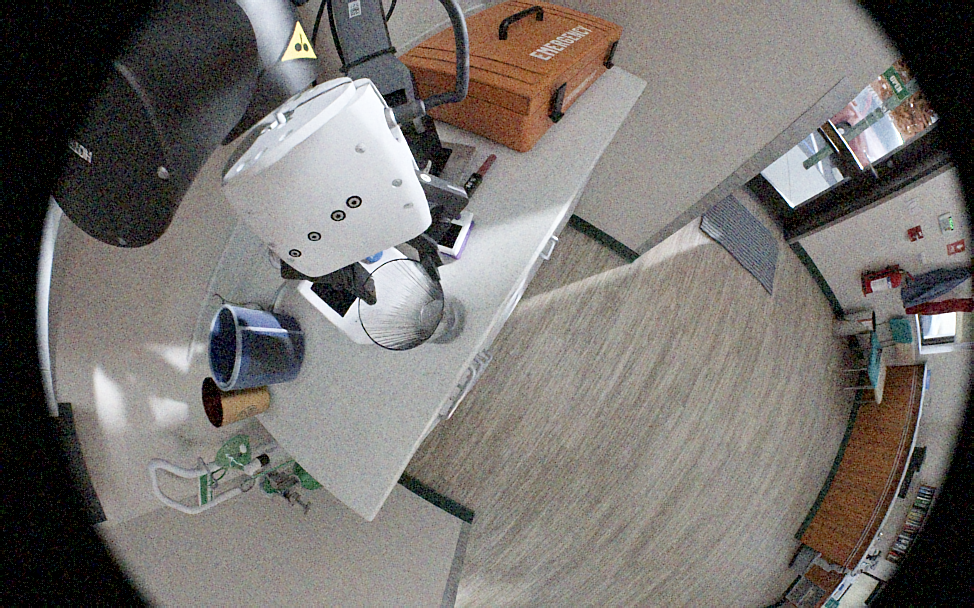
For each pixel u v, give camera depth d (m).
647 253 1.259
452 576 0.614
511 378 1.182
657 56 0.330
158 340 0.173
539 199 0.355
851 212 0.612
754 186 1.270
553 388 1.176
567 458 1.130
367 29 0.137
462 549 0.788
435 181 0.145
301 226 0.105
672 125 0.480
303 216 0.101
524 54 0.259
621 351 1.196
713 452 1.113
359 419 0.316
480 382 1.180
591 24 0.277
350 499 0.298
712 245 1.270
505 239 0.347
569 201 0.356
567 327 1.211
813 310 1.219
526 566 1.034
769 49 0.144
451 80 0.267
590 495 1.100
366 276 0.213
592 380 1.179
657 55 0.327
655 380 1.176
